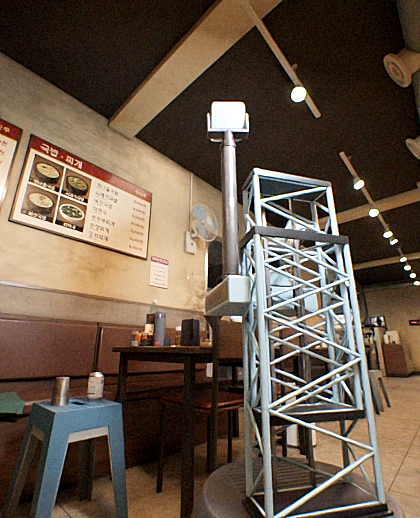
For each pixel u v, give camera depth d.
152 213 2.624
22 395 1.391
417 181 3.295
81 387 1.738
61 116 2.108
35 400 1.276
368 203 3.821
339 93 2.166
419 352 7.327
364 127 2.501
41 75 2.026
